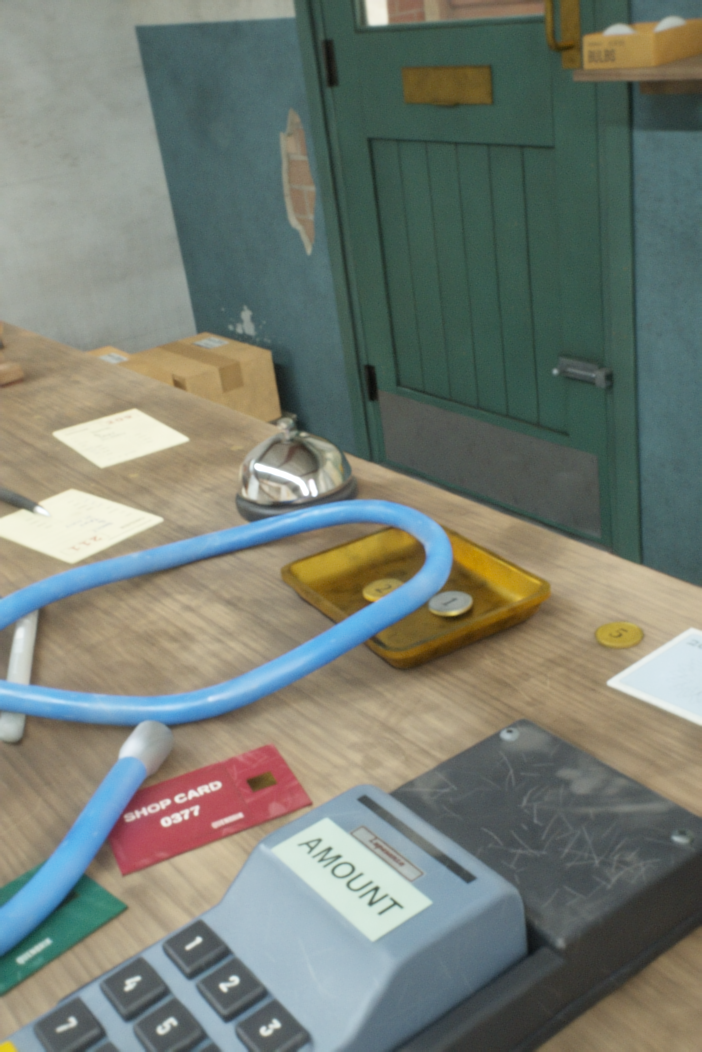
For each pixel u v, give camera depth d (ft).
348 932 1.301
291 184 10.786
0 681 2.069
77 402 3.718
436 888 1.333
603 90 7.589
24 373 4.070
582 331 8.444
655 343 7.945
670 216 7.502
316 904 1.345
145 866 1.721
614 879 1.418
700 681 1.956
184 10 11.077
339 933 1.308
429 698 2.015
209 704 2.013
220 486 2.970
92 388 3.831
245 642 2.260
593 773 1.595
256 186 11.145
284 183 10.773
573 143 7.932
